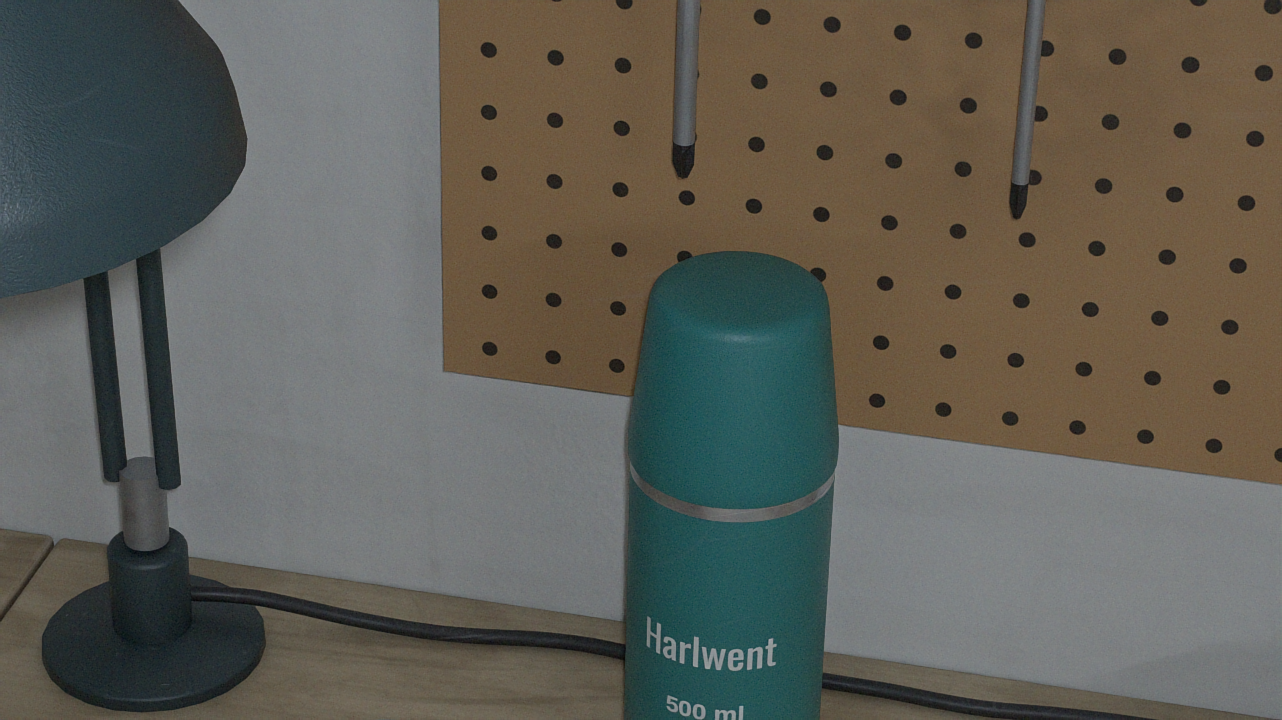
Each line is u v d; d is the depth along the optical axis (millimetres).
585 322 1192
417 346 1243
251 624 1261
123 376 1283
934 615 1251
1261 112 1087
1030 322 1149
